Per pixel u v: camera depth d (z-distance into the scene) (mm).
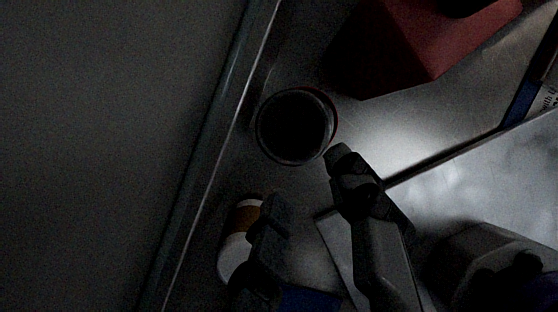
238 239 191
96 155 68
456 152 284
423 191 282
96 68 56
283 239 104
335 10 261
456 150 293
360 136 285
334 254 289
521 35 275
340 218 282
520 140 277
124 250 115
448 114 286
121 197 92
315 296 311
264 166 285
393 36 156
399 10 145
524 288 214
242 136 243
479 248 258
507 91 285
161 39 77
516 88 284
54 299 76
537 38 276
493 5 144
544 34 276
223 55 146
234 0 127
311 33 263
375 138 286
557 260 253
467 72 279
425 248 294
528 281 217
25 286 61
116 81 64
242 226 210
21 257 56
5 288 55
